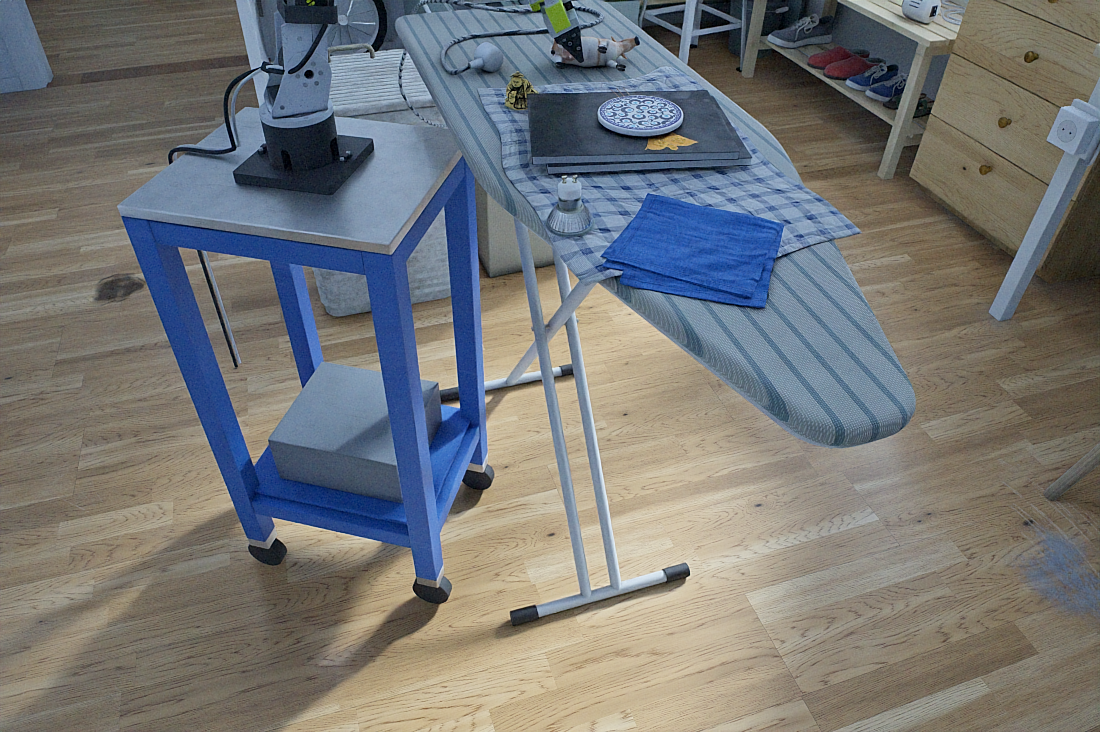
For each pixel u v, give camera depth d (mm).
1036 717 1277
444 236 2014
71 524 1555
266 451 1436
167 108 3120
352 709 1281
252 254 969
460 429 1470
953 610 1432
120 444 1723
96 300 2129
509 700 1297
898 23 2489
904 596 1455
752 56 3376
